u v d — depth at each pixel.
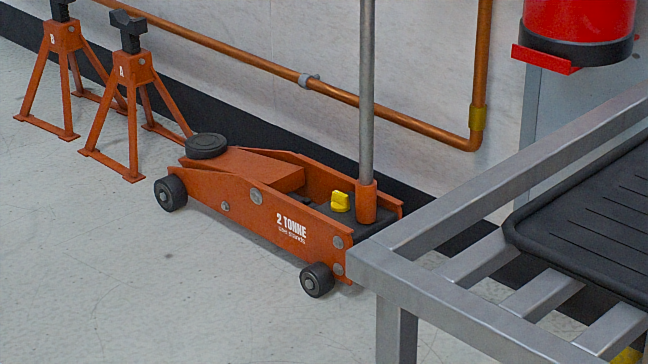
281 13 1.920
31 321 1.664
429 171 1.785
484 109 1.596
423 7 1.654
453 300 0.829
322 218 1.666
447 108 1.698
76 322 1.660
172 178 1.942
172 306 1.695
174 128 2.288
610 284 0.829
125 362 1.569
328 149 1.965
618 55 1.293
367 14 1.499
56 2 2.204
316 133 1.976
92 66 2.517
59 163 2.148
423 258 1.812
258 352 1.586
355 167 1.923
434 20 1.647
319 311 1.678
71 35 2.239
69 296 1.724
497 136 1.640
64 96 2.242
